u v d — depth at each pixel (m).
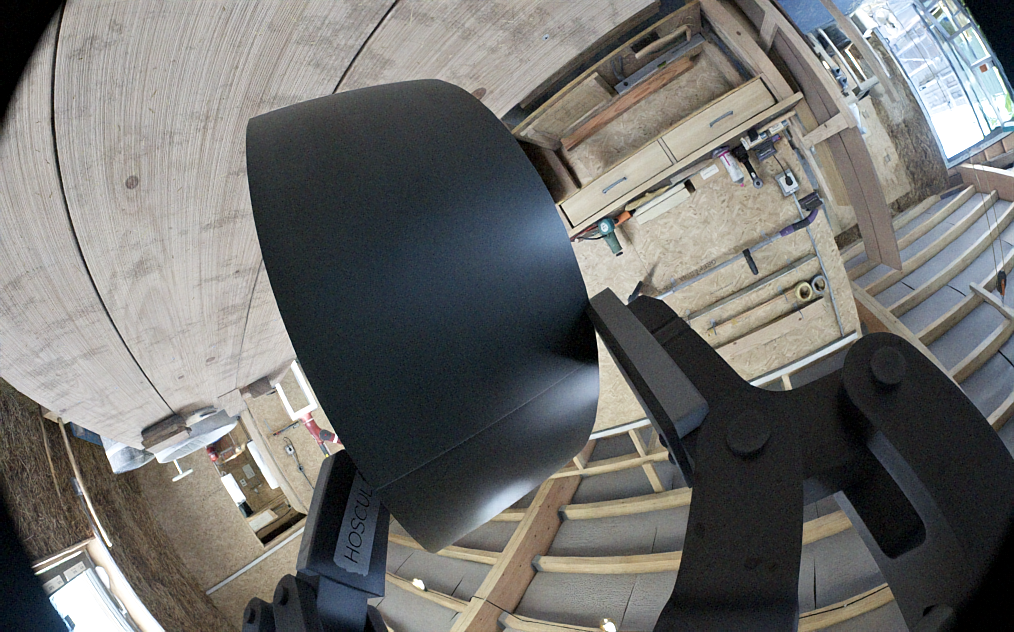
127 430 0.358
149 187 0.122
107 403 0.237
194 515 2.302
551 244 0.060
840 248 3.186
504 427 0.058
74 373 0.137
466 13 0.172
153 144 0.102
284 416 3.926
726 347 1.782
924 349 1.012
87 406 0.188
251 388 0.761
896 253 0.679
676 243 1.842
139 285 0.178
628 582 1.739
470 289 0.052
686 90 1.520
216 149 0.150
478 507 0.063
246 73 0.119
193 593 1.492
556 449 0.072
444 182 0.053
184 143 0.123
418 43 0.181
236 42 0.095
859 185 0.813
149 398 0.354
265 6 0.088
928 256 1.592
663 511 2.202
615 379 2.297
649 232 1.909
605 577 1.897
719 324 1.774
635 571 1.796
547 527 2.637
